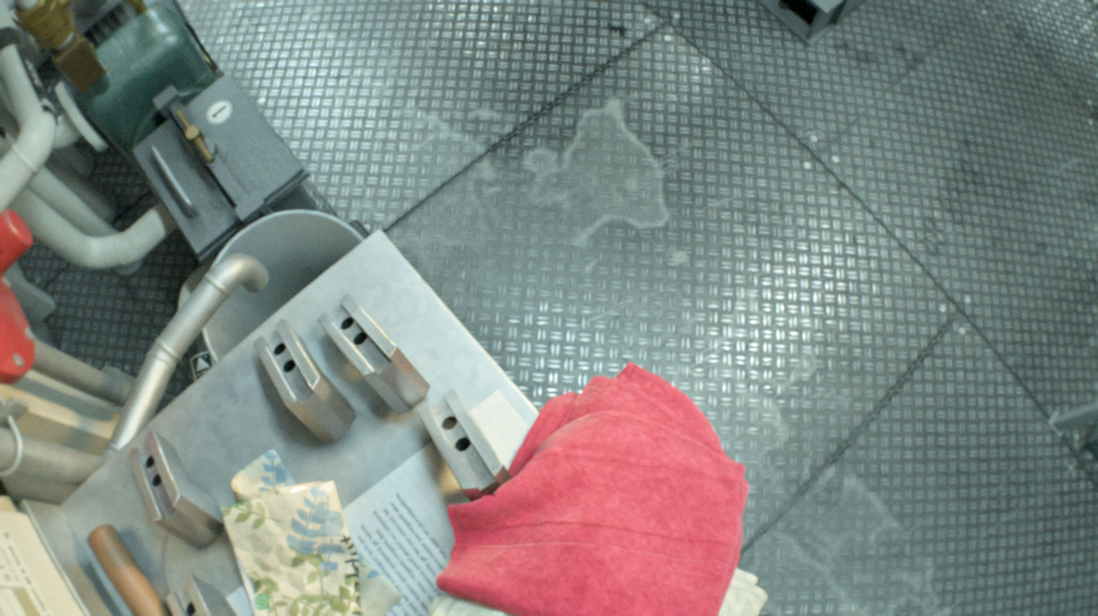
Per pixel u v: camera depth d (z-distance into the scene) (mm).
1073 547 1372
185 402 632
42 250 1642
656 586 500
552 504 546
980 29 1813
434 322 652
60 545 552
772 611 1374
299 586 574
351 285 663
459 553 554
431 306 656
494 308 1577
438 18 1811
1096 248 1601
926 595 1366
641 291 1584
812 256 1602
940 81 1751
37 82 760
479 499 544
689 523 547
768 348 1541
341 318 623
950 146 1690
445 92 1740
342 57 1781
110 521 597
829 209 1637
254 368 641
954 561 1385
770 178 1661
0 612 271
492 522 549
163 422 626
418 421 626
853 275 1588
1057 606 1331
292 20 1825
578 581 498
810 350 1538
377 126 1716
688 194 1650
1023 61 1782
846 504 1436
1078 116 1728
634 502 549
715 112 1715
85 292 1605
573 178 1666
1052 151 1690
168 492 544
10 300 614
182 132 1231
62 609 488
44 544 532
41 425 739
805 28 1781
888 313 1559
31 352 600
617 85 1740
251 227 1037
